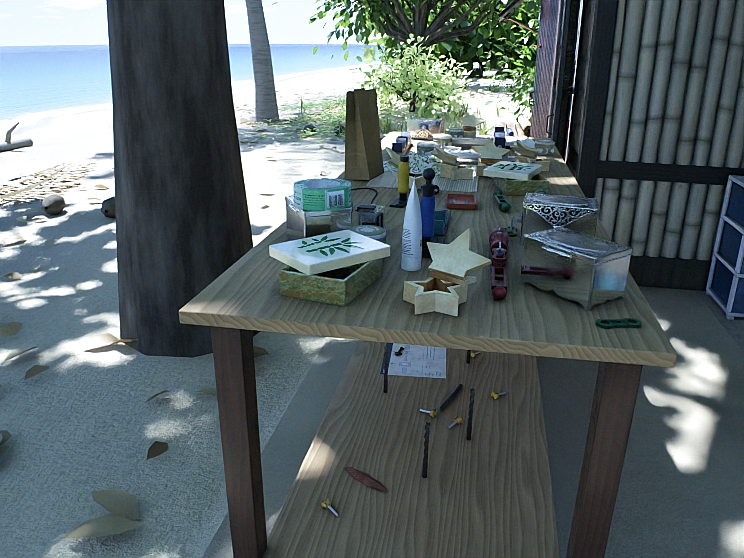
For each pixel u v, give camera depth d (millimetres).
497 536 1355
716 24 2918
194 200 2452
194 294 2554
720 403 2282
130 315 2653
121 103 2369
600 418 1017
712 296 3208
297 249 1133
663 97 3066
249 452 1172
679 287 3370
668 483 1858
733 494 1807
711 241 3265
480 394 1913
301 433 2091
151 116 2329
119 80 2342
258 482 1233
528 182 1833
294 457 1968
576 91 3621
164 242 2477
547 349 941
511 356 2148
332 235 1217
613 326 989
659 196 3232
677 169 3162
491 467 1581
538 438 1699
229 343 1094
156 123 2335
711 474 1896
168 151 2364
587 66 3273
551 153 2531
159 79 2281
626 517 1722
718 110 3051
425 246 1301
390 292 1120
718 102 3051
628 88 3077
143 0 2190
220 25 2374
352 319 1010
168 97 2301
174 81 2291
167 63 2260
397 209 1676
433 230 1293
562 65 3236
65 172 6785
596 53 3042
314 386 2379
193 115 2363
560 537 1651
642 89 3068
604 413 1013
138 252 2503
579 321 1012
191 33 2271
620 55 3057
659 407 2258
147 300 2559
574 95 3664
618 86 3094
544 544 1332
